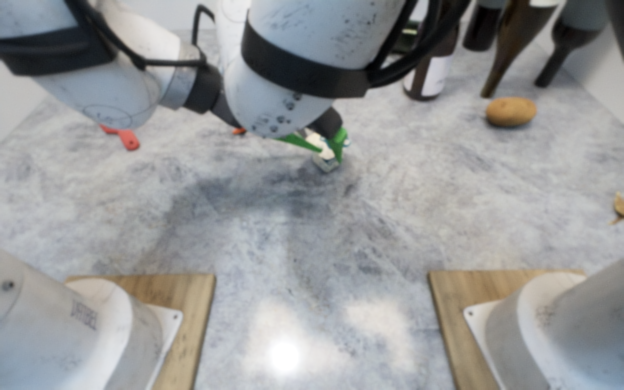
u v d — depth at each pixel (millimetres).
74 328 235
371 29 145
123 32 268
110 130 590
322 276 395
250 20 156
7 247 436
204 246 428
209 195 490
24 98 639
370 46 157
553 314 256
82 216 469
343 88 179
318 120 333
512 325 275
